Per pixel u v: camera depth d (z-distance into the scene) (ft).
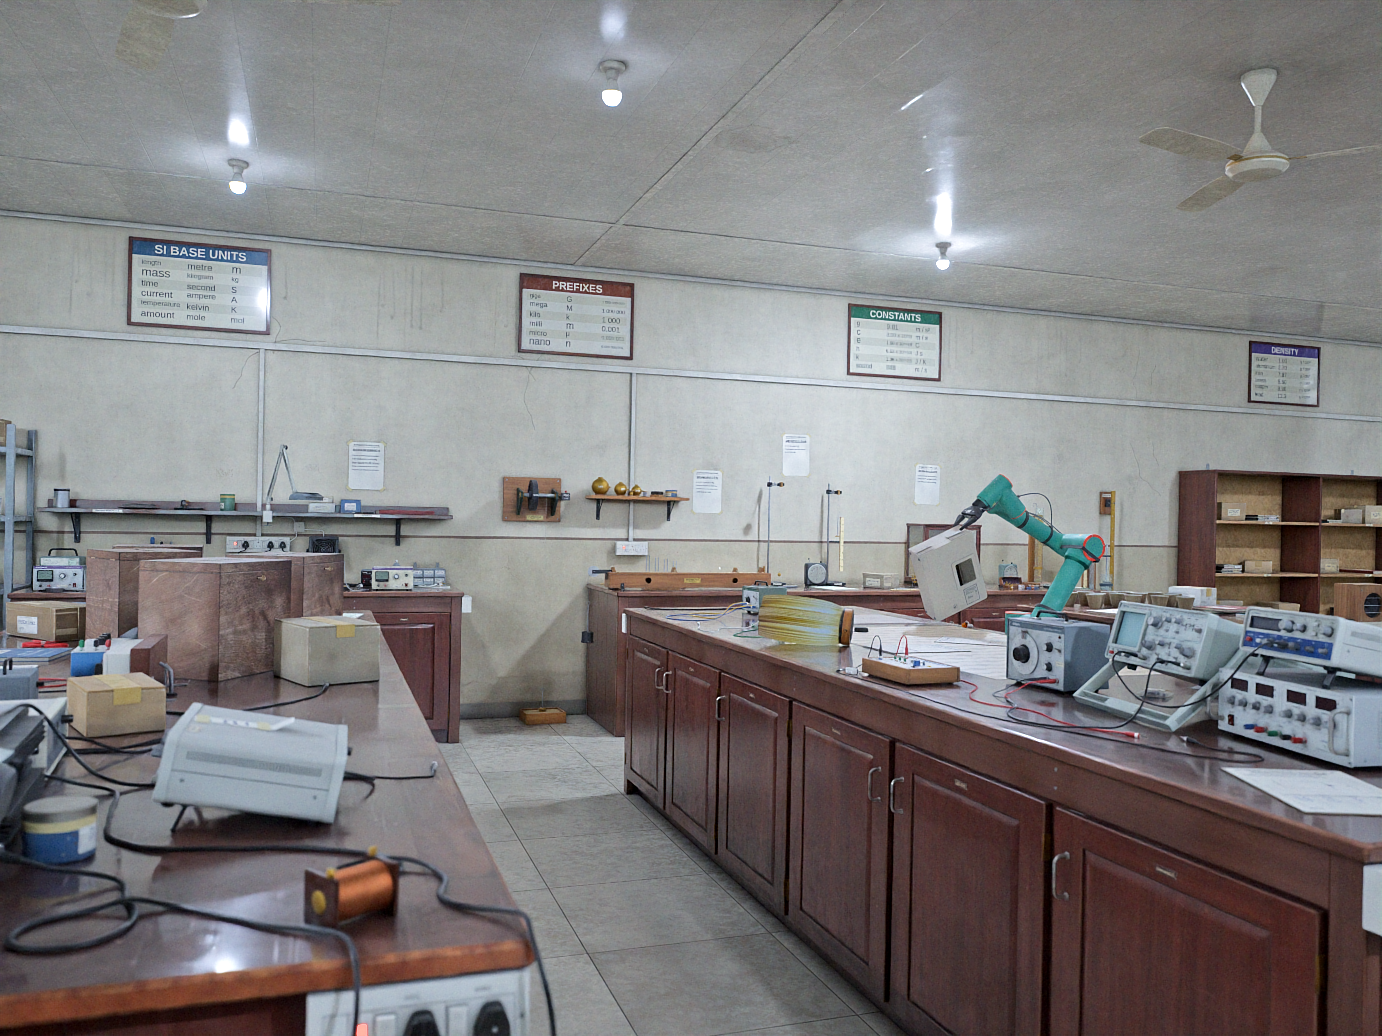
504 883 4.232
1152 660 8.176
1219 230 19.852
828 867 10.170
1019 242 20.973
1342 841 5.072
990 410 27.161
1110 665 8.797
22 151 16.765
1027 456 27.528
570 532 23.707
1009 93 13.749
